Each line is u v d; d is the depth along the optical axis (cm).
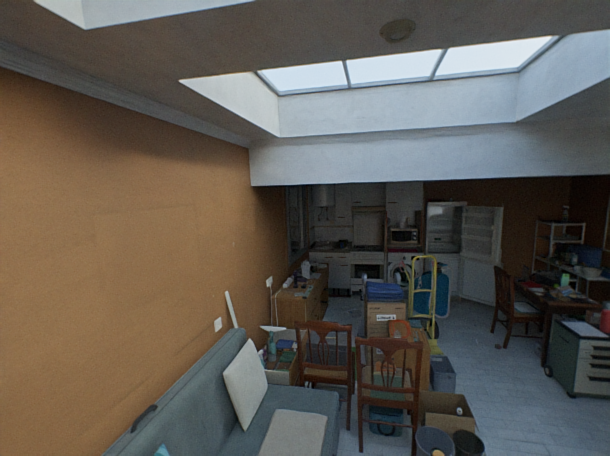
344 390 275.9
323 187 505.9
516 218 497.8
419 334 264.9
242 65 108.2
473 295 453.7
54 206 105.6
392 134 239.5
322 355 239.5
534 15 81.6
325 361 239.9
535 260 502.7
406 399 203.9
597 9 79.6
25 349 96.9
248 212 269.3
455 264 473.8
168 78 118.3
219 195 218.6
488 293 434.9
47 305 103.4
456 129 228.9
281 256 366.3
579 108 183.5
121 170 133.6
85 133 116.8
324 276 425.0
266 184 271.2
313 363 242.4
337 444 208.3
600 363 246.7
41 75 100.1
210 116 177.8
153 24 80.7
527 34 91.8
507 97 214.5
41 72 99.7
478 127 225.6
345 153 252.6
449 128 228.9
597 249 399.1
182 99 144.7
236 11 76.0
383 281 502.9
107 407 126.8
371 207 493.9
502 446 211.9
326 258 515.9
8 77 92.2
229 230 233.9
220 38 89.0
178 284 172.8
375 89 231.3
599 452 205.0
